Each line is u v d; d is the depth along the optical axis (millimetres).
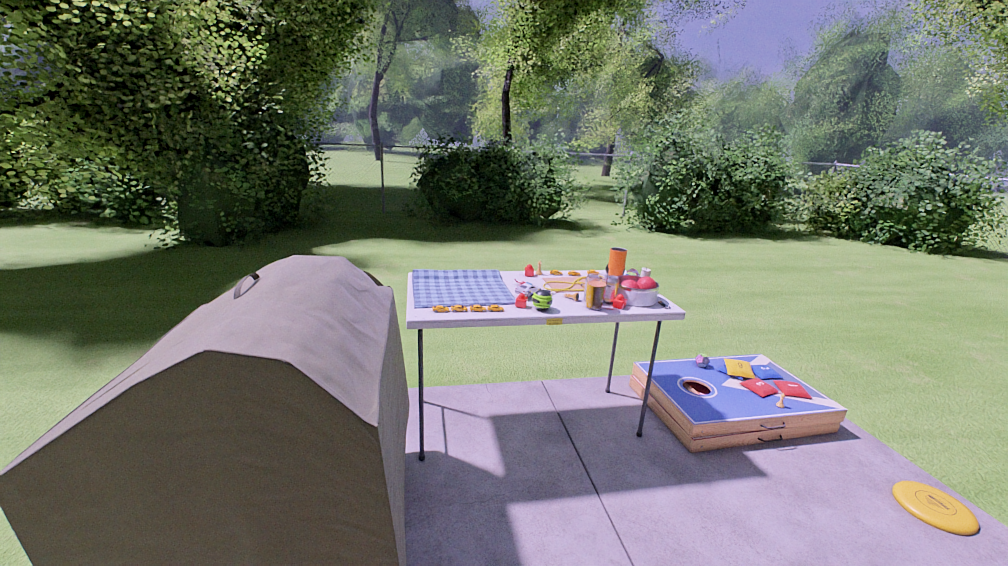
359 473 1024
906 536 1749
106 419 880
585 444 2179
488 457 2060
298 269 1408
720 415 2207
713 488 1943
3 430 2181
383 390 1237
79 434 878
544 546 1631
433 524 1699
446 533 1664
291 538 1047
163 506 962
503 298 1964
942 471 2219
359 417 977
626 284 2001
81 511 930
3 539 1633
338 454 1000
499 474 1962
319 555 1084
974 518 1818
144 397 878
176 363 867
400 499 1384
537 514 1766
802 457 2163
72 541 945
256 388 916
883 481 2033
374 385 1134
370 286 1655
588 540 1664
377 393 1115
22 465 877
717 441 2170
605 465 2046
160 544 990
